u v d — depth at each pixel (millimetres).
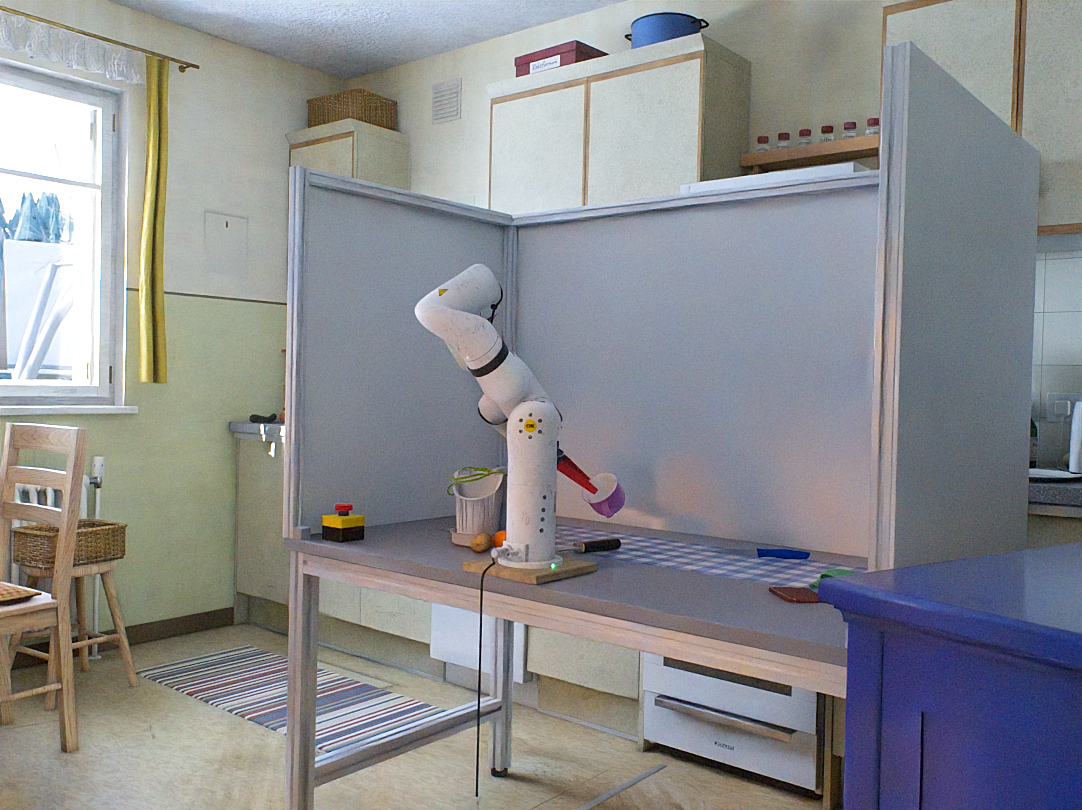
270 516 4141
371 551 2033
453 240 2579
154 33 3961
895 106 1323
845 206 2138
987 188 1616
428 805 2526
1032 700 864
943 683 935
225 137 4222
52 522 2864
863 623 1001
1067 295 2710
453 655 3422
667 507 2427
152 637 4022
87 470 3798
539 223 2678
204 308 4166
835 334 2151
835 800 2580
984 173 1599
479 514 2161
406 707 3258
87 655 3597
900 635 966
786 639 1416
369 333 2362
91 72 3768
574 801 2571
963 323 1535
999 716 889
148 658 3778
